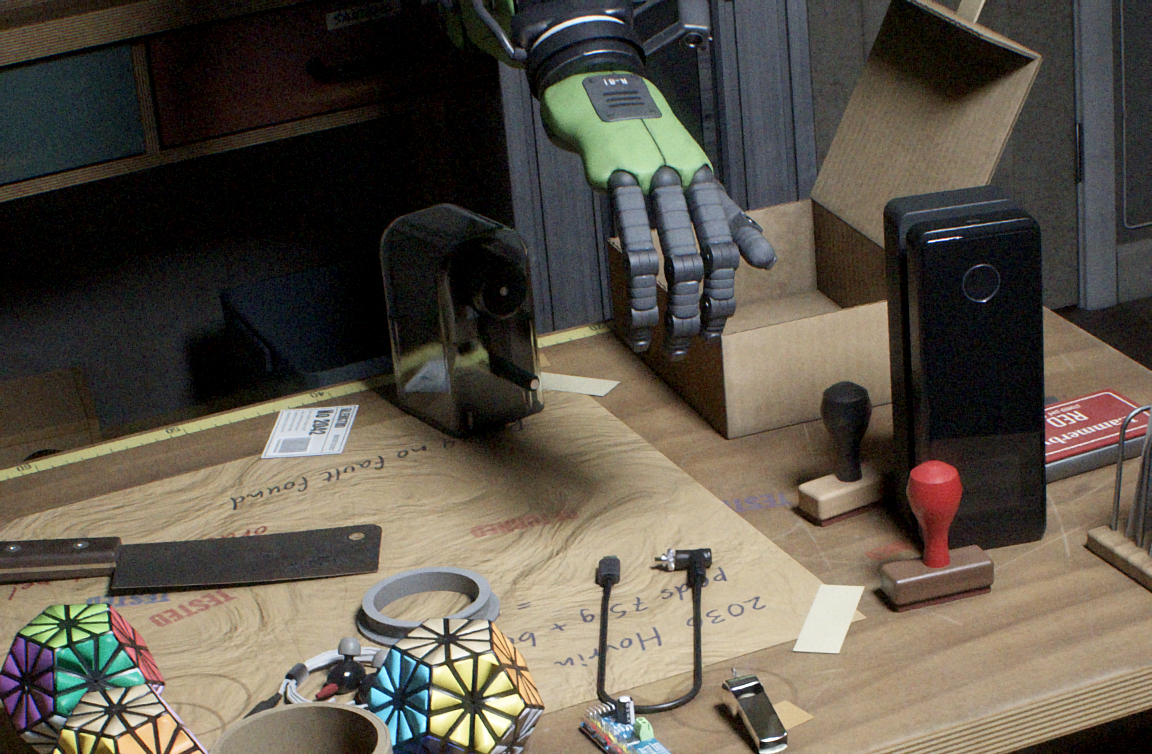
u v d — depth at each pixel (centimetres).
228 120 280.4
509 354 169.3
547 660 144.6
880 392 169.6
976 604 146.4
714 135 229.5
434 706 130.1
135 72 275.1
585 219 233.0
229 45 277.0
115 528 163.4
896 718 136.6
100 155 276.4
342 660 145.3
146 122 277.9
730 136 230.0
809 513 156.2
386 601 151.4
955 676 139.8
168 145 279.0
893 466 162.3
